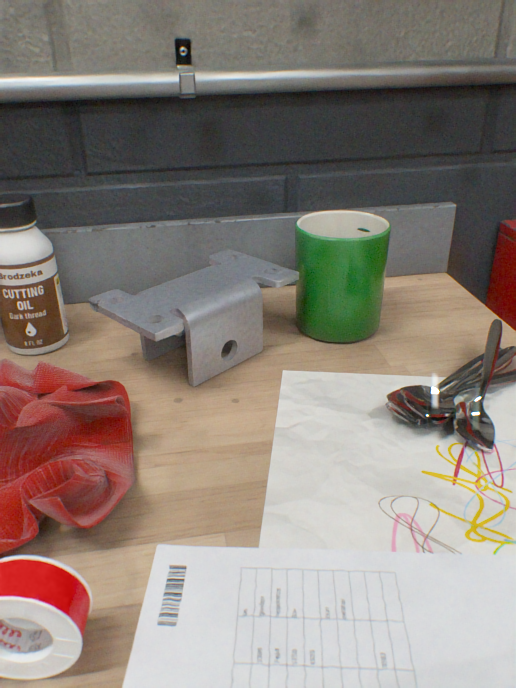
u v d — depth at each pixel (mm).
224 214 610
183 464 391
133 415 439
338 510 353
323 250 488
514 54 585
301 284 520
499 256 670
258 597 301
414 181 628
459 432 395
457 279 693
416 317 571
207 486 373
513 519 344
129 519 349
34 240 484
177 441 412
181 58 537
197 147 575
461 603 296
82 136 553
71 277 595
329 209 627
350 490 367
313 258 497
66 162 561
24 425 361
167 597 302
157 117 556
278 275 499
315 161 600
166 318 432
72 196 576
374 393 459
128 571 317
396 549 327
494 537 333
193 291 473
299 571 314
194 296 465
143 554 327
